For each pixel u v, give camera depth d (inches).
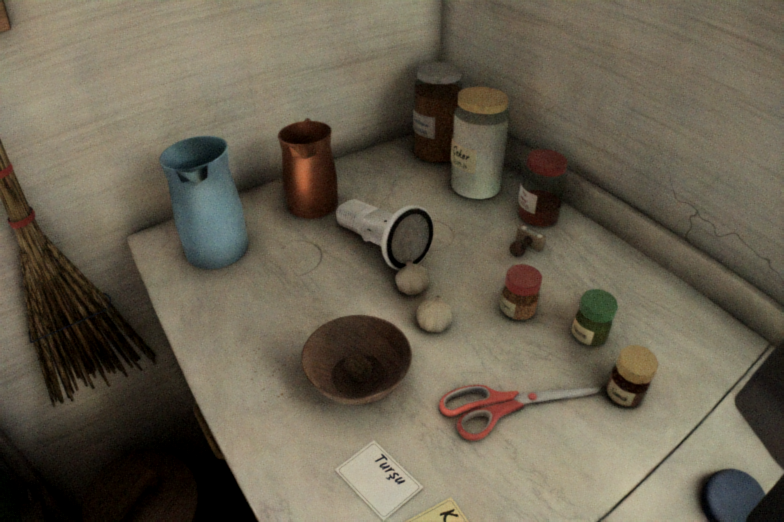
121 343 39.88
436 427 25.53
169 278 34.35
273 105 40.35
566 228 37.24
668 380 26.82
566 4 33.08
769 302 27.54
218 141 33.03
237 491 57.67
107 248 38.57
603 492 22.33
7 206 29.66
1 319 35.96
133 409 48.27
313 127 37.86
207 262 34.37
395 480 23.35
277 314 31.65
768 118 24.52
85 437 46.54
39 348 36.07
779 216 25.96
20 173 31.78
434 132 42.25
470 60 43.57
